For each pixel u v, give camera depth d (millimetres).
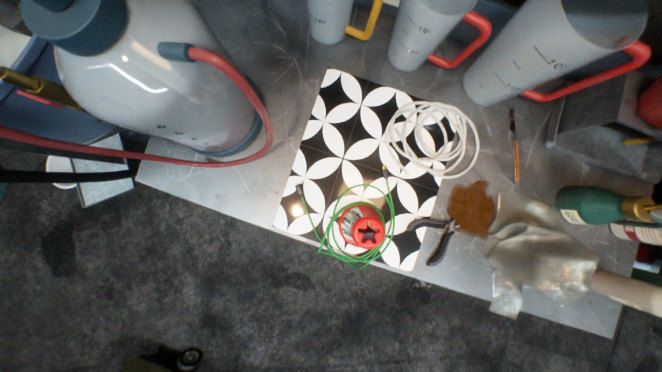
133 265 1332
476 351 1306
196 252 1335
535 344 1306
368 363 1305
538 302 439
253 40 462
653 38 337
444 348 1307
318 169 449
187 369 1167
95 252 1335
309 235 444
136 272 1330
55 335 1313
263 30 463
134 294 1324
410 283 1325
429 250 444
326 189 448
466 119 449
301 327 1315
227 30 463
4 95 340
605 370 1297
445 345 1308
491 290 440
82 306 1321
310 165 449
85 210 1346
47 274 1329
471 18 311
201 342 1312
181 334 1314
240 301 1322
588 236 444
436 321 1315
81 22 159
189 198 449
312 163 450
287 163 451
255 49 461
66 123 458
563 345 1305
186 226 1341
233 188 450
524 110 455
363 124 453
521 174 450
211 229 1340
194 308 1321
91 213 1345
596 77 314
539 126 454
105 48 181
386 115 453
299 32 463
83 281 1327
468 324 1313
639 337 1304
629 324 1308
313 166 449
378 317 1317
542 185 449
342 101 455
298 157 450
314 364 1306
